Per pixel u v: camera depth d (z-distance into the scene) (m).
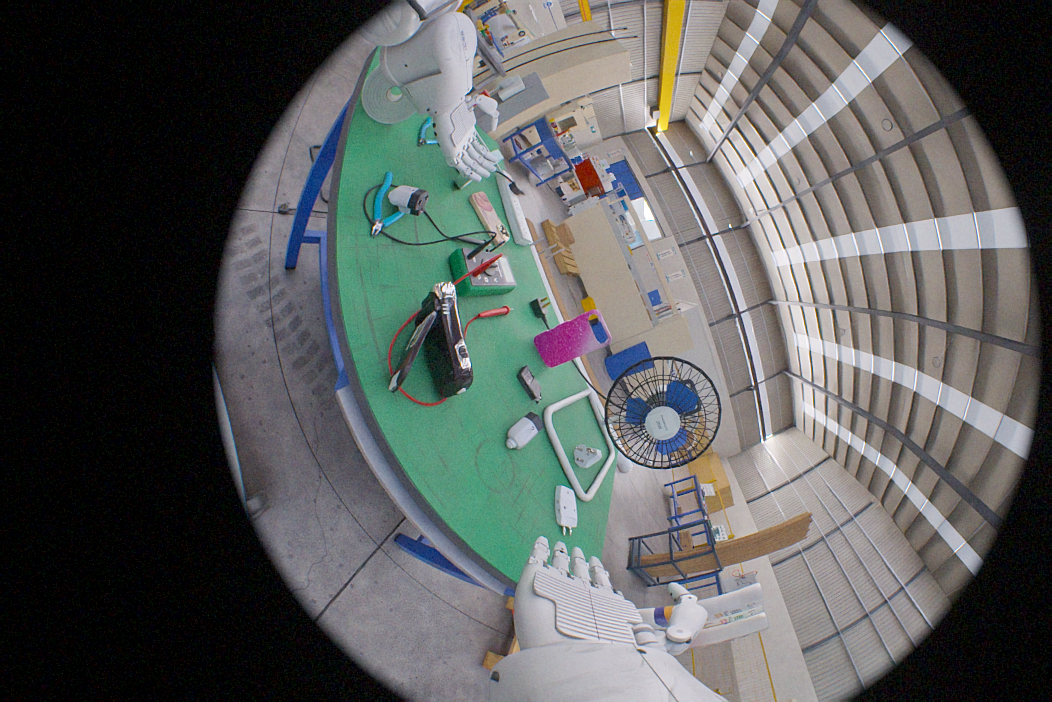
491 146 0.501
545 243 3.385
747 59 4.146
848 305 8.264
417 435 0.161
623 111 10.735
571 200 6.254
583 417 0.607
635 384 4.900
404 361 0.146
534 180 3.823
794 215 9.611
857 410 8.624
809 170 6.611
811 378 13.731
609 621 0.064
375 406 0.121
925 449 3.393
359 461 0.349
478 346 0.318
